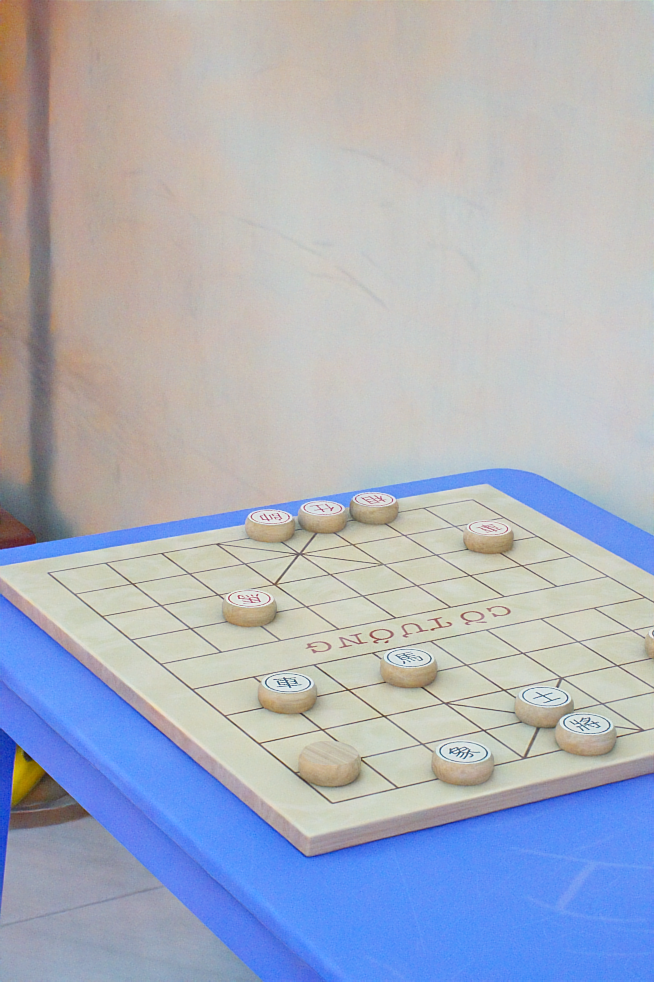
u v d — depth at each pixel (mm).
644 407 1604
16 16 2377
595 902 1126
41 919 2021
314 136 1920
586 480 1672
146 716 1290
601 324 1632
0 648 1373
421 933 1096
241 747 1237
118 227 2249
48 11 2312
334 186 1905
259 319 2041
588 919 1111
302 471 2015
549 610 1415
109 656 1337
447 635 1377
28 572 1446
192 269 2133
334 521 1517
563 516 1595
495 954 1081
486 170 1722
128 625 1377
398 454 1880
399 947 1084
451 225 1771
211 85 2055
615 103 1584
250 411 2078
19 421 2516
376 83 1831
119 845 2144
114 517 2348
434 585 1446
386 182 1838
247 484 2102
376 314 1878
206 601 1413
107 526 2365
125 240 2240
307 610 1405
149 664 1329
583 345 1653
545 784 1216
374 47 1826
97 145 2262
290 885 1132
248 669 1326
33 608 1403
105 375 2319
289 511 1589
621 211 1595
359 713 1279
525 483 1652
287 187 1969
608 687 1318
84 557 1471
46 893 2062
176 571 1454
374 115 1840
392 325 1860
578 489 1681
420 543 1508
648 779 1245
